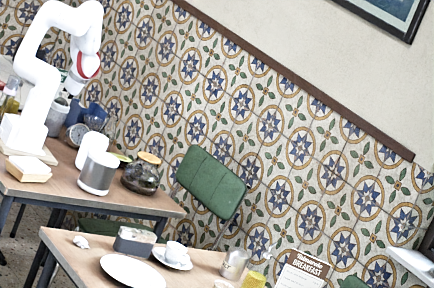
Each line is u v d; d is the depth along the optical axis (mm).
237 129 4422
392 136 3758
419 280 3547
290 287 3169
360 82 3924
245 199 4311
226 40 4573
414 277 3567
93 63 3873
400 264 3626
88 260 3089
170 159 4738
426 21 3717
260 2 4440
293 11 4273
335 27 4073
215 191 4188
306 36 4191
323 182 3987
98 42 3816
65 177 3654
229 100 4492
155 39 4976
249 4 4493
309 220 4010
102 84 5259
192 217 4553
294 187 4104
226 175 4176
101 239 3270
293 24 4261
